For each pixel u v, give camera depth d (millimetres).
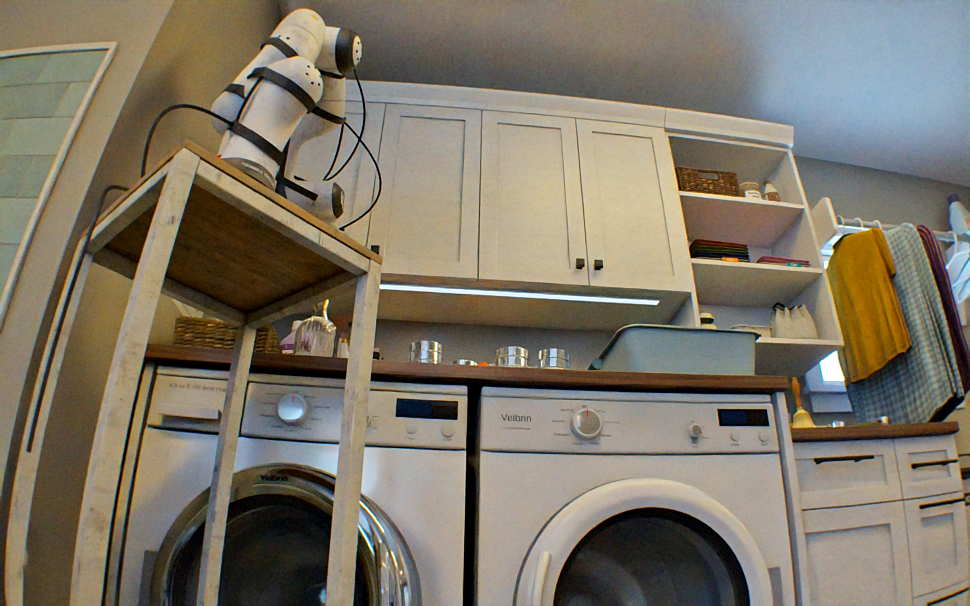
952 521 1445
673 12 2173
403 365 1335
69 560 946
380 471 1248
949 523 1442
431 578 1158
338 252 963
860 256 2014
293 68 1086
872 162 2846
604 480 1285
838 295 2139
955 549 1403
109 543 1113
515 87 2539
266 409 1275
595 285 1992
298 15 1269
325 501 1074
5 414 815
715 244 2172
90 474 578
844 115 2578
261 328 1389
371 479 1238
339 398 1305
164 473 1190
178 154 774
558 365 1456
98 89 1134
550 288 2008
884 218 2731
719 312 2366
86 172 1037
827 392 2229
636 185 2216
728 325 2343
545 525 1233
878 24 2111
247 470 1126
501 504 1242
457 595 1148
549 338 2255
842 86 2426
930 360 1734
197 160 785
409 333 2208
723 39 2267
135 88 1161
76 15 1240
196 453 1219
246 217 916
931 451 1543
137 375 643
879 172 2877
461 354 2191
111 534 1126
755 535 1253
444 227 2046
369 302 988
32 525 838
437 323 2237
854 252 2047
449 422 1306
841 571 1369
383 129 2208
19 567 708
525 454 1296
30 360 863
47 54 1161
